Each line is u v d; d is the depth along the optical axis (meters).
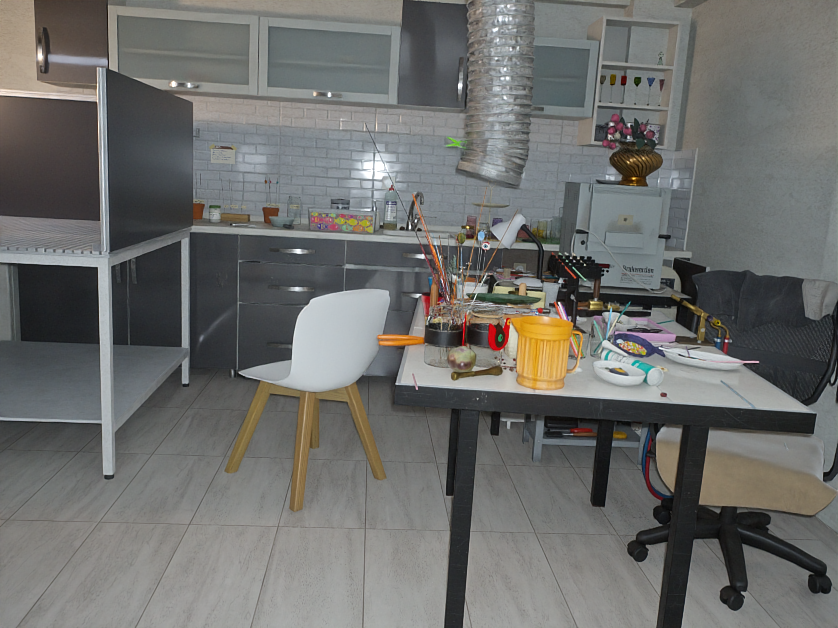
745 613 2.193
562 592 2.247
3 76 4.365
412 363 1.947
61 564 2.237
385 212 4.494
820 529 2.691
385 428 3.593
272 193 4.586
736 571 2.231
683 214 4.334
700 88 4.197
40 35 4.011
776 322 2.529
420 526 2.614
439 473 3.089
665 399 1.753
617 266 3.549
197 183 4.547
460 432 1.856
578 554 2.483
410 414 3.824
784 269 3.263
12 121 3.772
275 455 3.177
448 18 4.152
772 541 2.382
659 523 2.740
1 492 2.684
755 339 2.585
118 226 2.735
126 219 2.824
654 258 3.541
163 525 2.512
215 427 3.470
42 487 2.743
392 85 4.204
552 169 4.664
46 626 1.941
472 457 1.867
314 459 3.159
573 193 3.624
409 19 4.140
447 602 1.946
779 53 3.385
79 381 3.303
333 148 4.556
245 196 4.580
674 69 4.283
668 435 2.376
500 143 2.402
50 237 3.011
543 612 2.137
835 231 2.699
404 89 4.212
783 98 3.335
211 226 4.011
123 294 4.062
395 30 4.147
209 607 2.066
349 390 2.882
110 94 2.589
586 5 4.475
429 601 2.158
